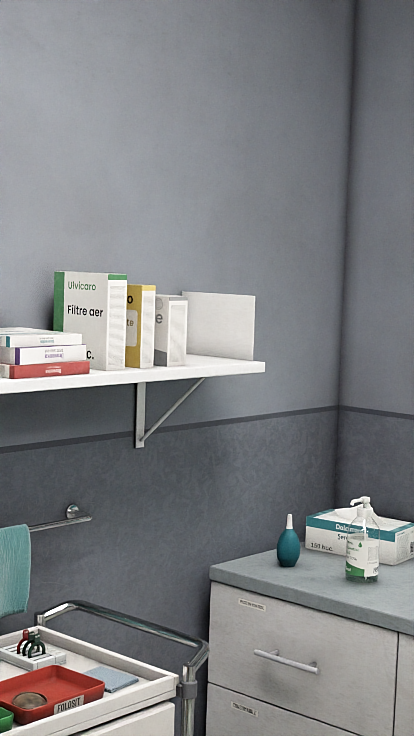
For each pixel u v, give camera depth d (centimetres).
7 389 190.0
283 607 245.6
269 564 261.1
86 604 221.4
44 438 227.0
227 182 259.4
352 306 293.4
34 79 217.6
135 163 238.4
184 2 244.7
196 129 250.7
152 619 253.8
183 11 244.7
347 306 294.4
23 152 217.2
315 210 283.6
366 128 288.1
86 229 230.3
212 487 264.5
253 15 260.9
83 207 229.2
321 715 240.3
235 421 268.4
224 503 268.1
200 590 264.6
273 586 246.4
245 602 252.4
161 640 256.5
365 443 292.8
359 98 289.1
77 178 227.4
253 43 261.7
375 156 286.8
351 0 286.9
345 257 294.1
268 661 249.0
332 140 286.1
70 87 224.1
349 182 292.2
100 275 210.5
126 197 237.4
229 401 266.3
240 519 272.8
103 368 211.0
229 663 256.3
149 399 247.3
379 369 289.0
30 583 227.5
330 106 284.4
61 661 205.3
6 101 213.4
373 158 287.2
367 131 288.0
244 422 270.8
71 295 216.2
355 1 288.2
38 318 223.3
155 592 253.7
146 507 249.4
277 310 276.1
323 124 283.0
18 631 215.7
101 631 242.8
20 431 222.5
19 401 221.7
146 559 250.8
